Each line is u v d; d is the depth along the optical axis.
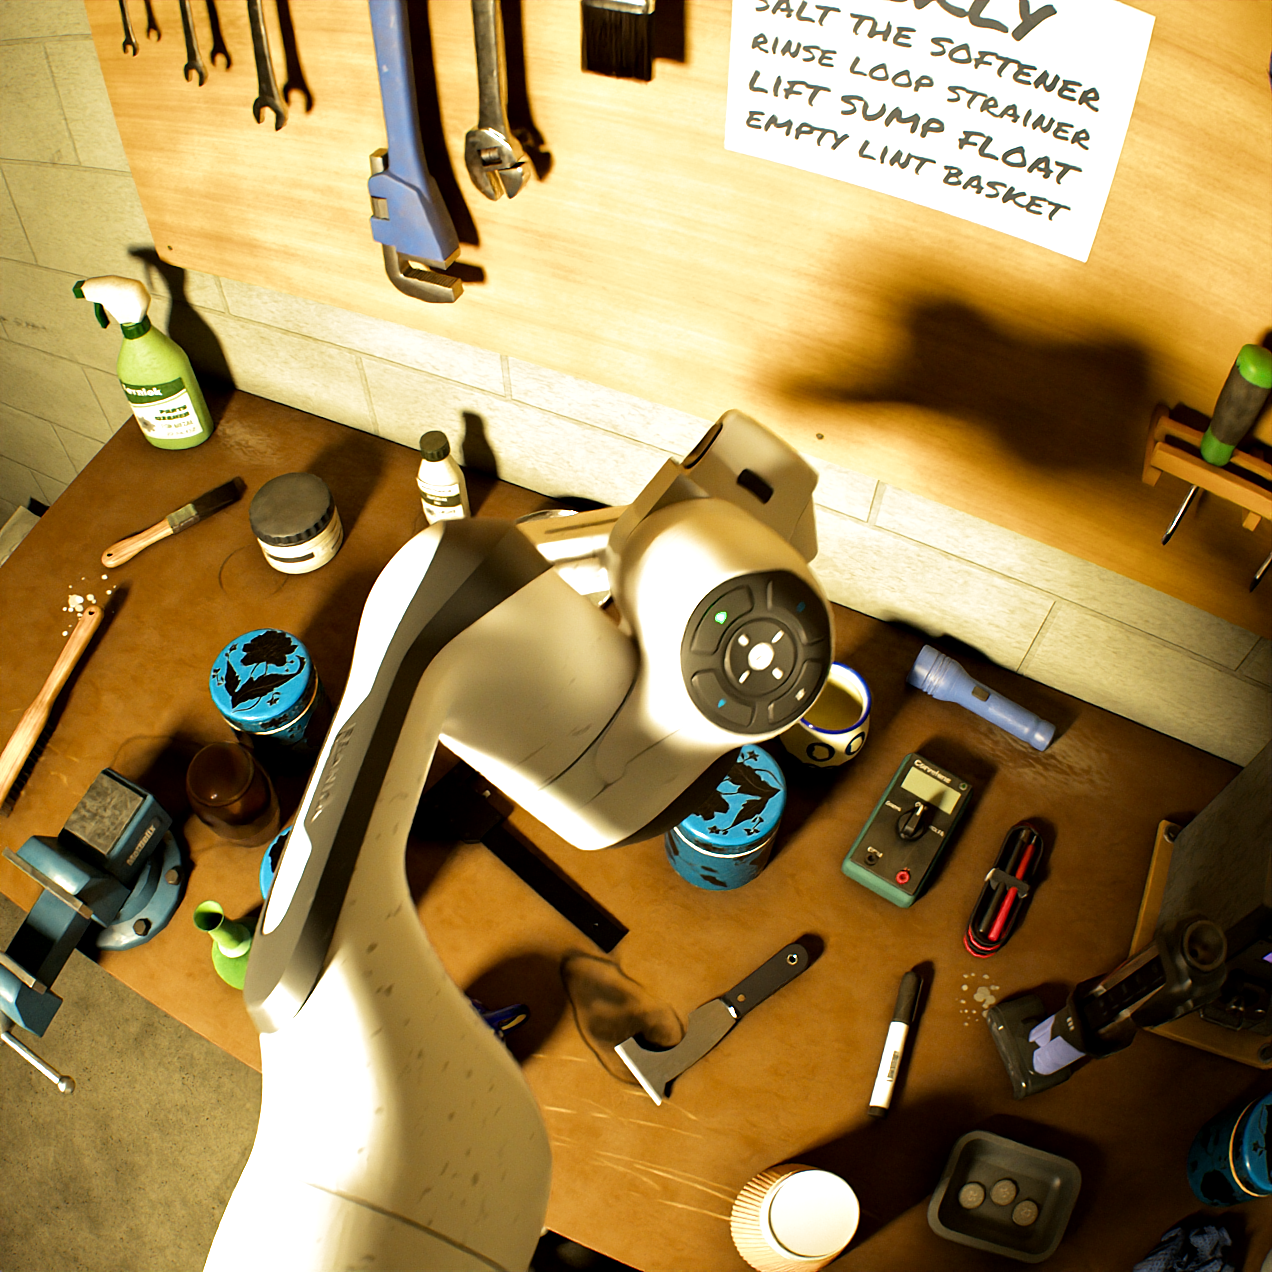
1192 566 0.831
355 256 1.002
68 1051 1.677
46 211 1.186
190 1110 1.636
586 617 0.479
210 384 1.337
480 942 0.935
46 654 1.103
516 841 0.980
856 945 0.930
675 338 0.913
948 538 0.982
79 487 1.242
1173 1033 0.856
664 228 0.819
